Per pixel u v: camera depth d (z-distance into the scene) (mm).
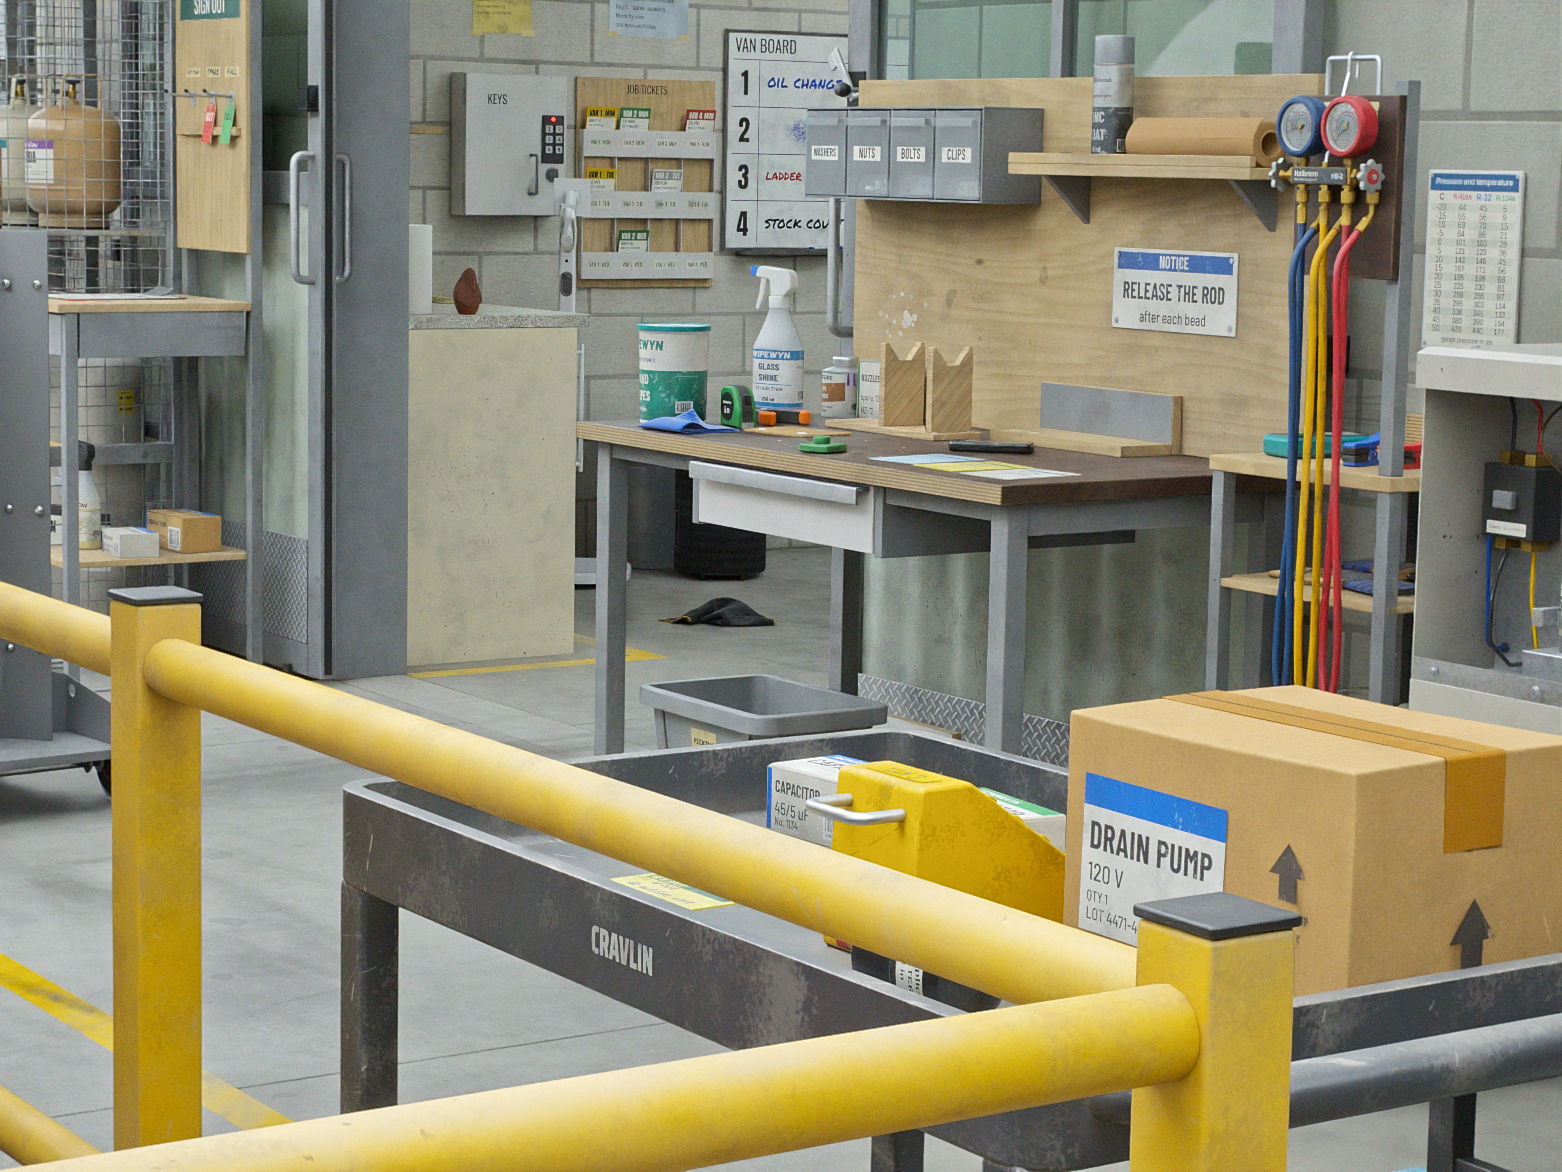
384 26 8094
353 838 2280
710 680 5769
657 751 2452
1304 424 5033
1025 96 5551
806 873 1641
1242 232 5122
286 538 8224
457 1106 1204
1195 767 1905
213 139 8183
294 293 8120
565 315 8612
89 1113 4522
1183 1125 1398
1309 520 5264
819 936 2119
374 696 8000
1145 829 1939
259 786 6848
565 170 10385
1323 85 4971
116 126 8422
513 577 8618
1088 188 5419
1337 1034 1768
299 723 2107
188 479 8463
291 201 7959
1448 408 3798
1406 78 5031
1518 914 1899
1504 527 3800
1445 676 3773
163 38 8879
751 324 10967
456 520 8503
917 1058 1307
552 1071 4769
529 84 10277
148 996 2348
